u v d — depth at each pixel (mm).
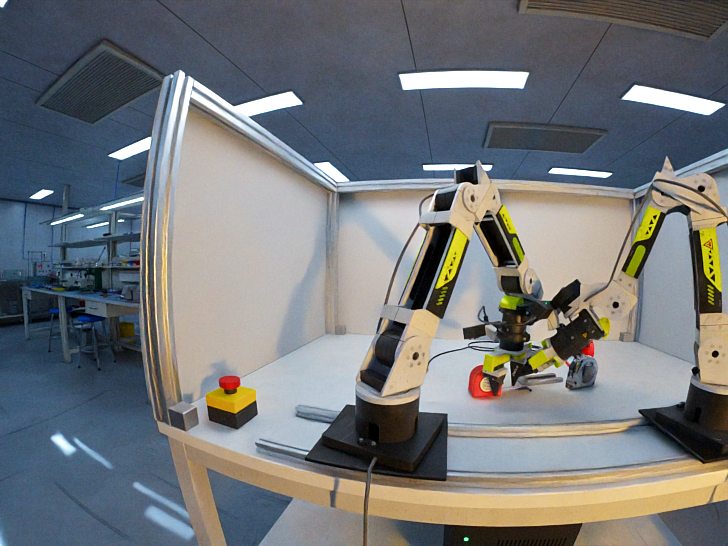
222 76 1726
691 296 661
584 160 2953
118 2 857
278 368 802
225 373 647
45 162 2420
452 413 548
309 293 1114
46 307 4295
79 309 5103
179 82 409
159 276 427
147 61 1373
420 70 1769
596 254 1032
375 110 2393
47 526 609
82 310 5181
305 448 392
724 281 521
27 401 1406
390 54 1611
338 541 723
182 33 1215
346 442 381
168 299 447
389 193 1230
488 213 544
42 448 1021
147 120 2137
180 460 443
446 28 1325
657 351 802
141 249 425
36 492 735
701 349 301
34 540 528
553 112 2069
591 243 1036
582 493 276
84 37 988
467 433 456
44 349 2558
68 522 673
